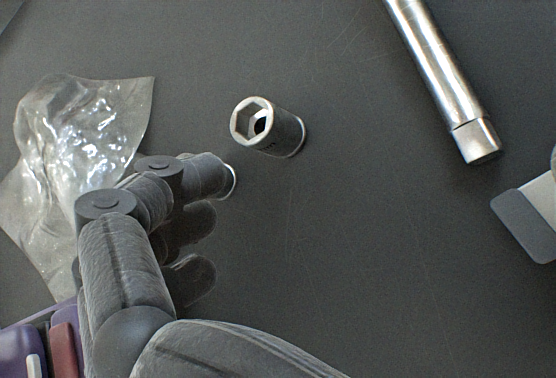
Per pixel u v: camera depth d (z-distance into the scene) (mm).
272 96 287
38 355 266
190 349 79
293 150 267
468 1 225
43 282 411
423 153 230
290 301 265
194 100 326
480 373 205
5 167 472
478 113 205
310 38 275
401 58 241
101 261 108
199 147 318
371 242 241
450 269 217
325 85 266
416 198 230
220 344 78
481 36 220
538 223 193
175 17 346
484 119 206
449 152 223
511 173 206
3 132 482
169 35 348
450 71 213
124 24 381
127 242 112
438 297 219
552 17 203
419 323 223
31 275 423
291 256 267
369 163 246
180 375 77
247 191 291
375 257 239
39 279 415
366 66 252
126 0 383
